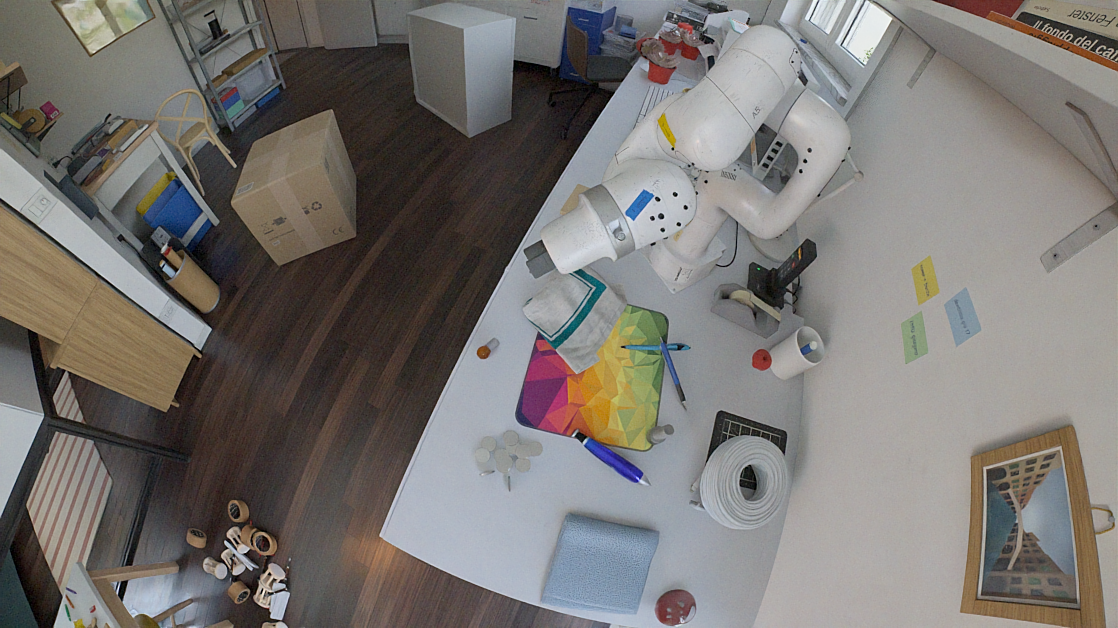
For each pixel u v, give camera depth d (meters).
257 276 1.377
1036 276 0.143
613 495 0.512
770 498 0.472
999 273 0.204
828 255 0.690
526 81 2.482
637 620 0.406
